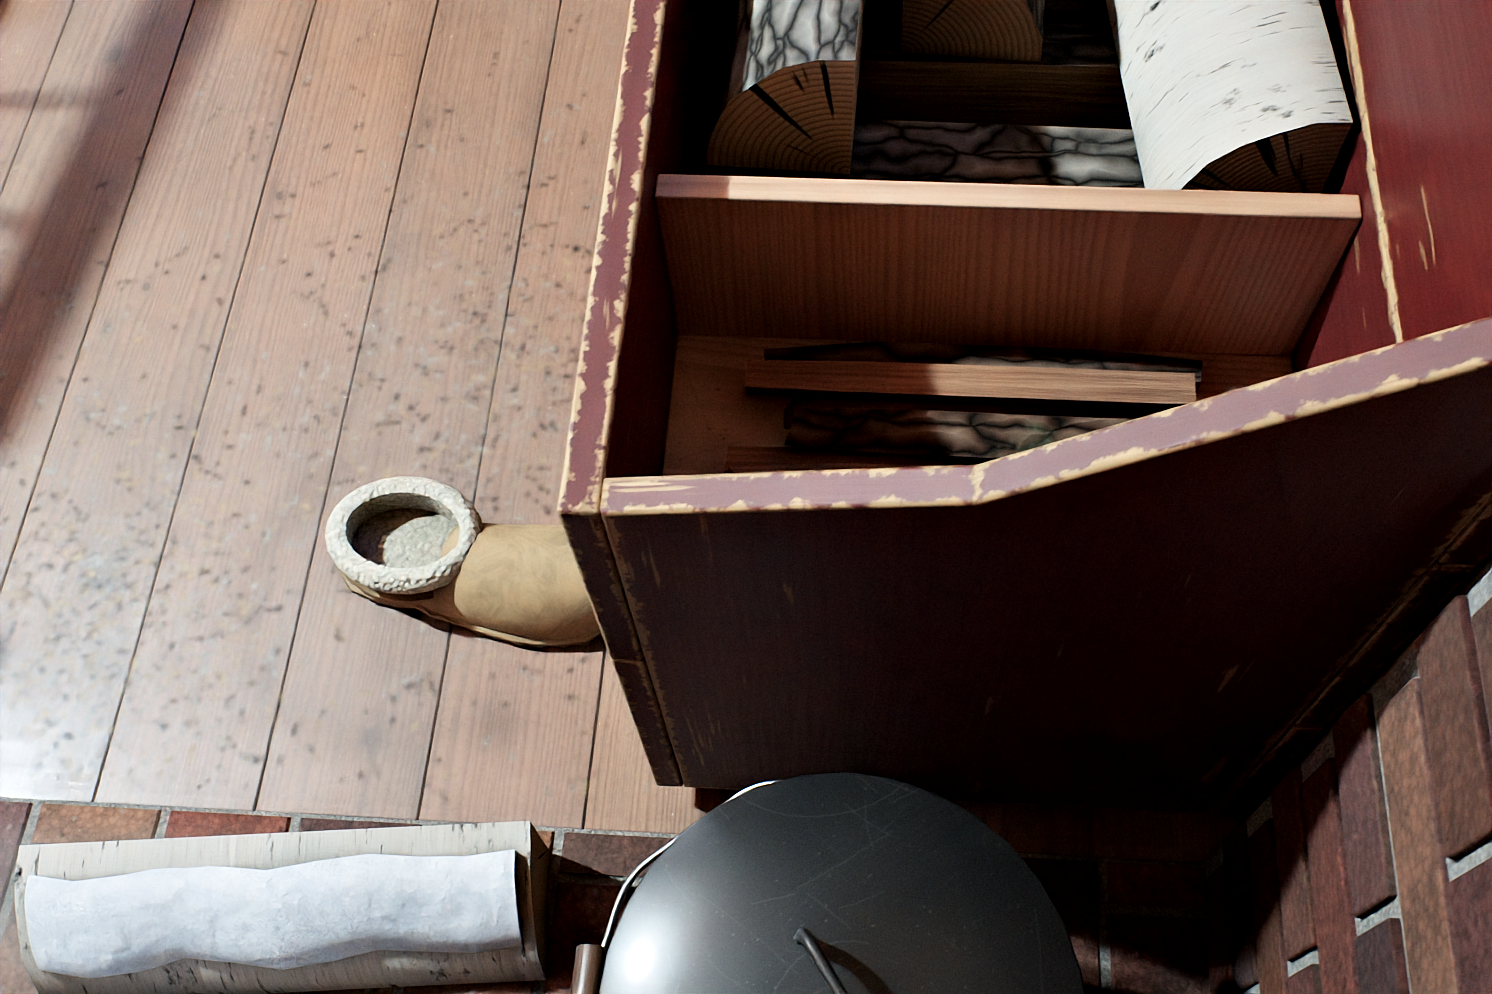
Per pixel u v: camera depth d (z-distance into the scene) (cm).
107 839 119.4
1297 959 91.2
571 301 142.7
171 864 108.9
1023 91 104.5
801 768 110.3
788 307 97.2
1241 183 90.6
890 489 71.1
